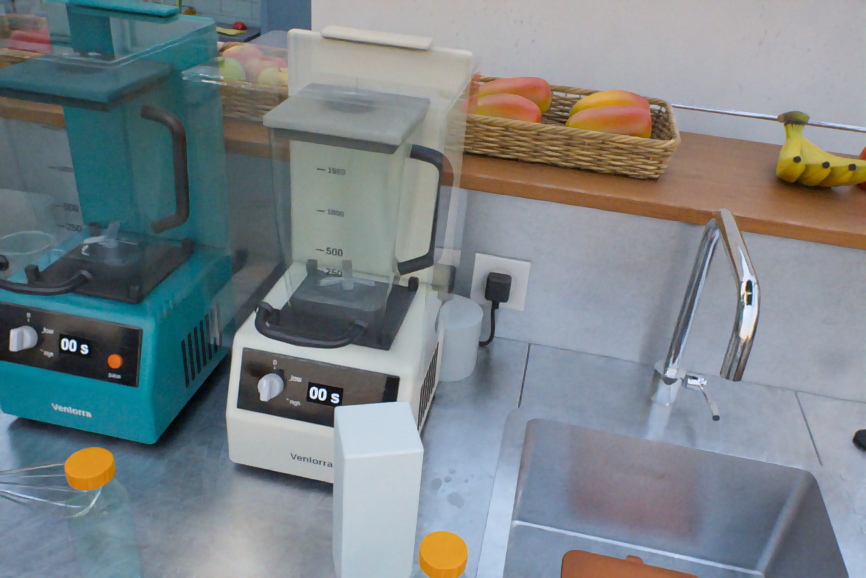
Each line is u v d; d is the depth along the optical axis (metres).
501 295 1.098
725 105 1.502
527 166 1.081
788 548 0.997
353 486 0.646
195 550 0.778
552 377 1.093
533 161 1.084
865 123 1.465
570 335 1.147
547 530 1.102
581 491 1.058
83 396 0.872
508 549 1.065
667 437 0.994
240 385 0.830
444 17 1.535
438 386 1.053
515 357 1.130
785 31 1.413
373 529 0.680
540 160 1.082
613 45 1.494
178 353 0.904
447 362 1.045
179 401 0.930
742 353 0.718
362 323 0.737
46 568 0.745
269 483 0.867
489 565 0.789
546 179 1.042
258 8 4.569
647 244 1.048
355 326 0.734
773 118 1.243
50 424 0.923
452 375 1.059
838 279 1.017
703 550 1.067
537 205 1.052
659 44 1.475
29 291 0.751
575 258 1.081
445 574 0.588
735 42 1.443
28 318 0.860
